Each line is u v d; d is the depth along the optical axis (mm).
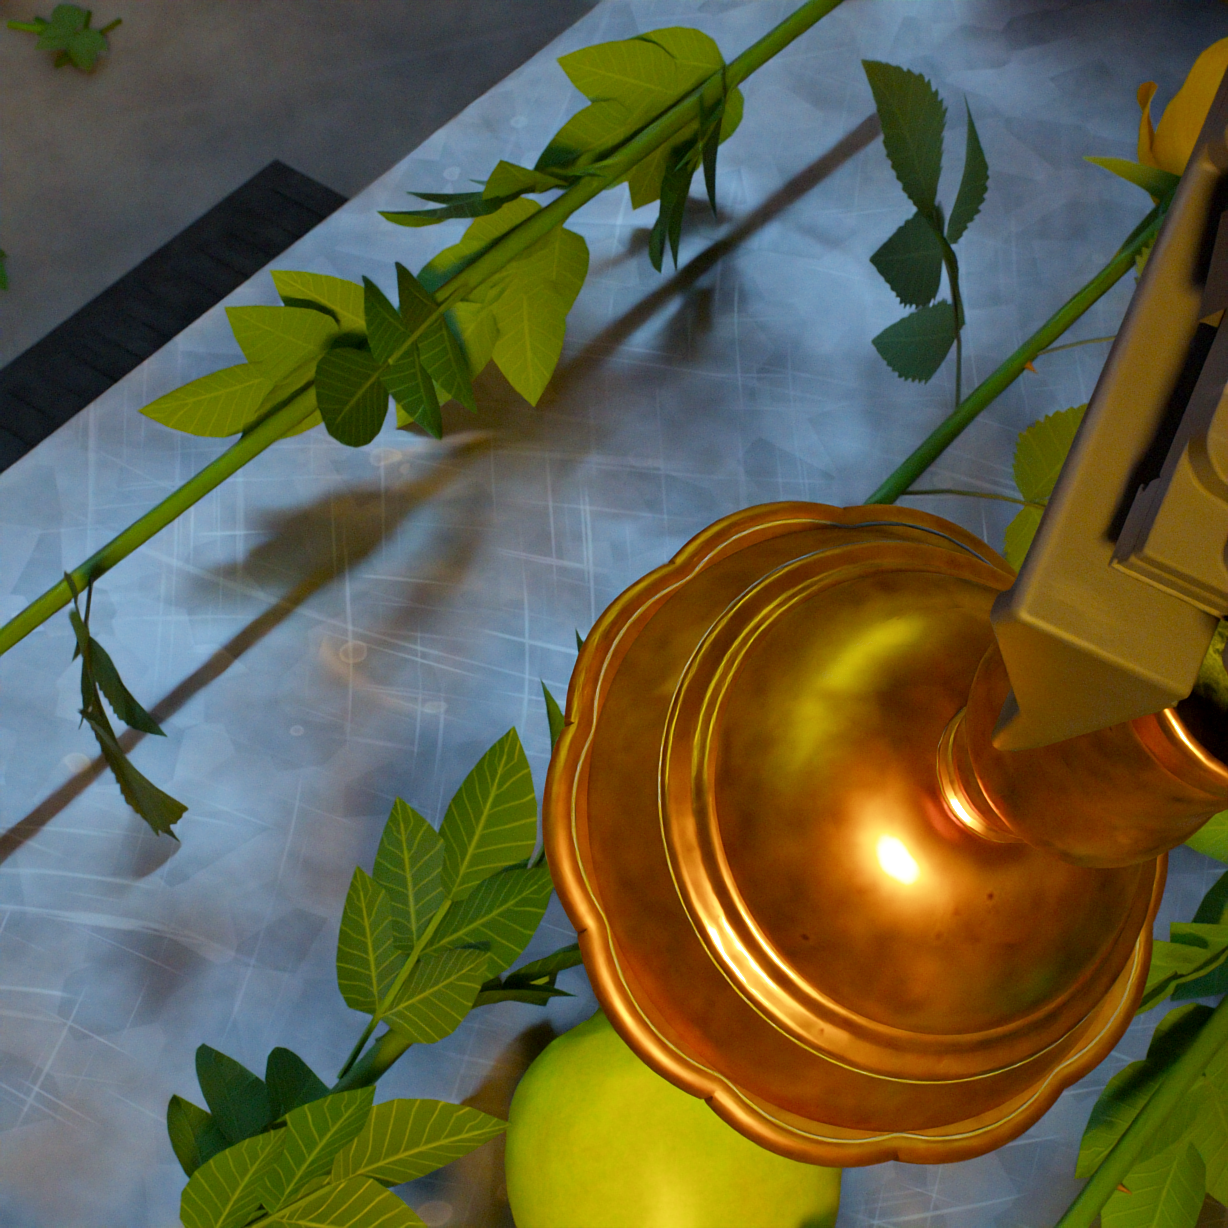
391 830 741
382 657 848
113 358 2215
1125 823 433
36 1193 749
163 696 842
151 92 2394
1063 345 861
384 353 850
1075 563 357
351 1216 702
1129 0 1008
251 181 2324
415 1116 699
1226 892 767
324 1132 689
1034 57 992
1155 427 360
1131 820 432
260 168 2338
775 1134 494
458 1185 748
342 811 817
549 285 900
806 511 519
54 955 791
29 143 2362
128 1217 745
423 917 732
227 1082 737
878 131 973
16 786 825
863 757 469
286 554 872
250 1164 685
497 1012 778
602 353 917
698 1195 675
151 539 877
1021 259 937
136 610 861
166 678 846
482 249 908
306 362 864
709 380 909
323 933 793
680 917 484
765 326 922
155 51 2423
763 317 924
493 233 909
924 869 468
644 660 499
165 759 829
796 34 950
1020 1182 745
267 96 2388
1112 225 945
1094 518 358
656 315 926
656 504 880
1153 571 343
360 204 958
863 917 470
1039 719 402
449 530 876
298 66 2408
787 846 472
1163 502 340
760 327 922
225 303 933
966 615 483
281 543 874
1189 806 423
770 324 922
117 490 888
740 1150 679
